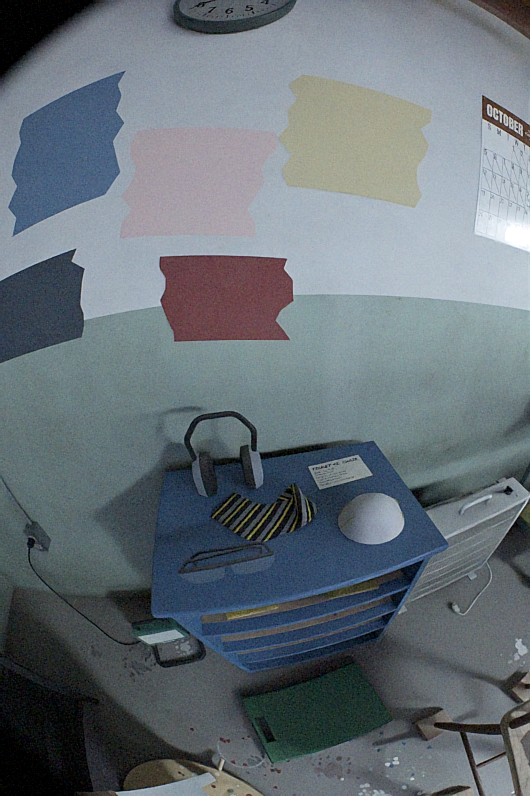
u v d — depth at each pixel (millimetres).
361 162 445
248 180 401
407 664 772
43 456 464
